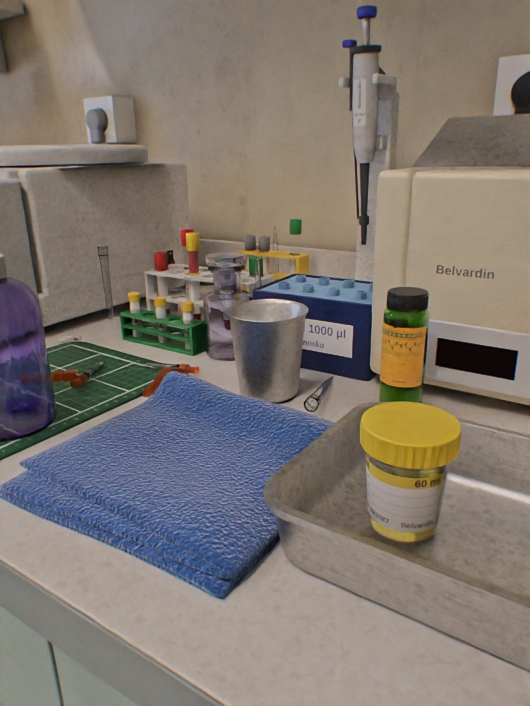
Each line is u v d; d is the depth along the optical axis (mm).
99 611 259
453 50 655
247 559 277
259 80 805
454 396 474
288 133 804
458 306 430
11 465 383
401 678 224
